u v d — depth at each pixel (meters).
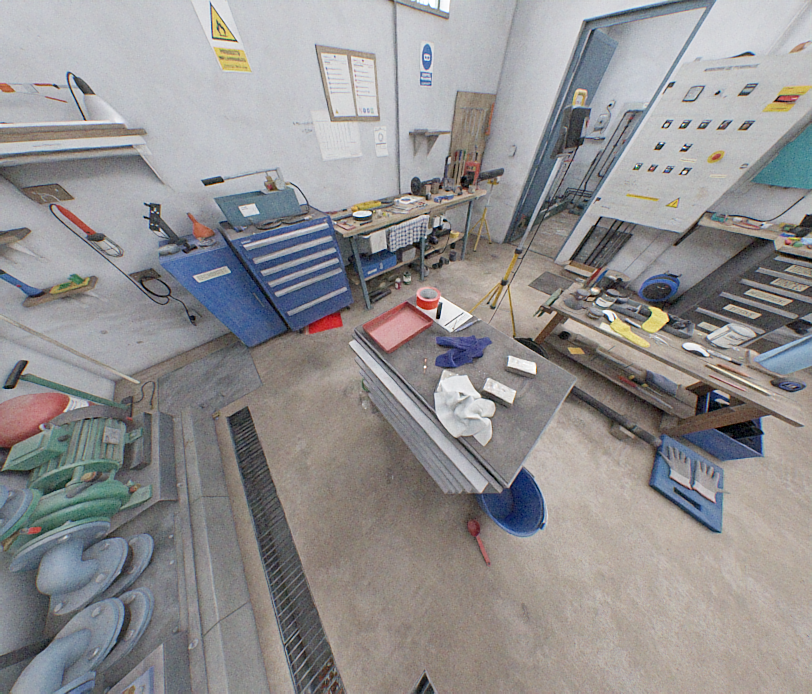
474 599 0.856
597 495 1.084
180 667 0.628
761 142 1.306
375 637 0.797
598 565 0.913
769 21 1.207
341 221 1.615
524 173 2.563
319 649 0.856
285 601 0.923
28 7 0.761
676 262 1.996
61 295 1.118
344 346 1.838
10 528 0.572
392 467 1.193
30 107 0.866
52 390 1.221
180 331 1.715
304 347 1.838
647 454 1.210
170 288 1.515
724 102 1.331
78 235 1.070
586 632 0.792
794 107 1.181
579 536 0.979
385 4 1.373
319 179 1.728
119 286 1.343
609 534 0.981
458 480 0.557
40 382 1.103
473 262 2.864
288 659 0.766
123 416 1.000
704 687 0.702
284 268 1.409
